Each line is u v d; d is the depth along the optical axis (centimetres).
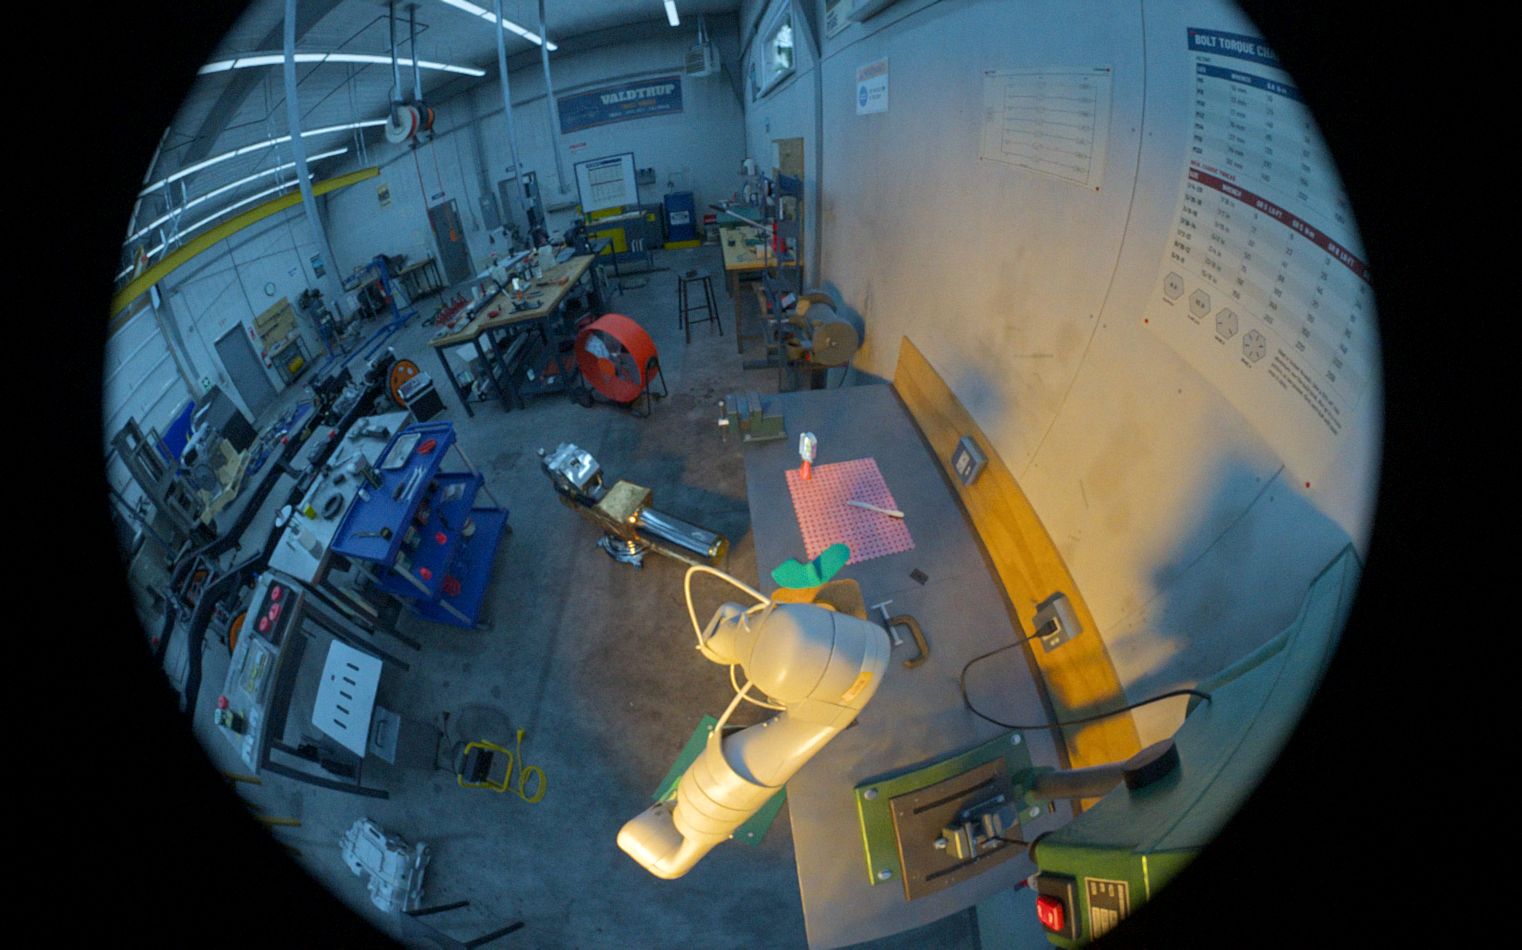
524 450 265.2
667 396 309.1
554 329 369.2
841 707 23.8
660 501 226.3
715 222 691.2
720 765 25.3
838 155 178.0
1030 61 43.1
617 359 260.6
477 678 130.1
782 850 76.8
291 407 334.4
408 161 490.8
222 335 234.6
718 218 438.0
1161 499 37.6
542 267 337.8
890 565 93.9
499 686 129.4
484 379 306.5
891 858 33.0
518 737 108.7
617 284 473.9
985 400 95.7
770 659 25.1
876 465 122.7
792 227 201.7
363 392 267.3
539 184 605.2
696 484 236.0
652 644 156.3
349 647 106.1
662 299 472.2
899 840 29.5
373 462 136.1
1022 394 79.1
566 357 336.1
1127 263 41.2
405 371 307.4
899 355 148.4
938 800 34.0
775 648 25.4
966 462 97.9
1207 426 28.3
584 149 577.7
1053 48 35.2
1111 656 41.4
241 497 190.7
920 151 102.1
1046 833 13.5
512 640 150.8
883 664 25.0
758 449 132.1
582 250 385.3
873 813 42.7
